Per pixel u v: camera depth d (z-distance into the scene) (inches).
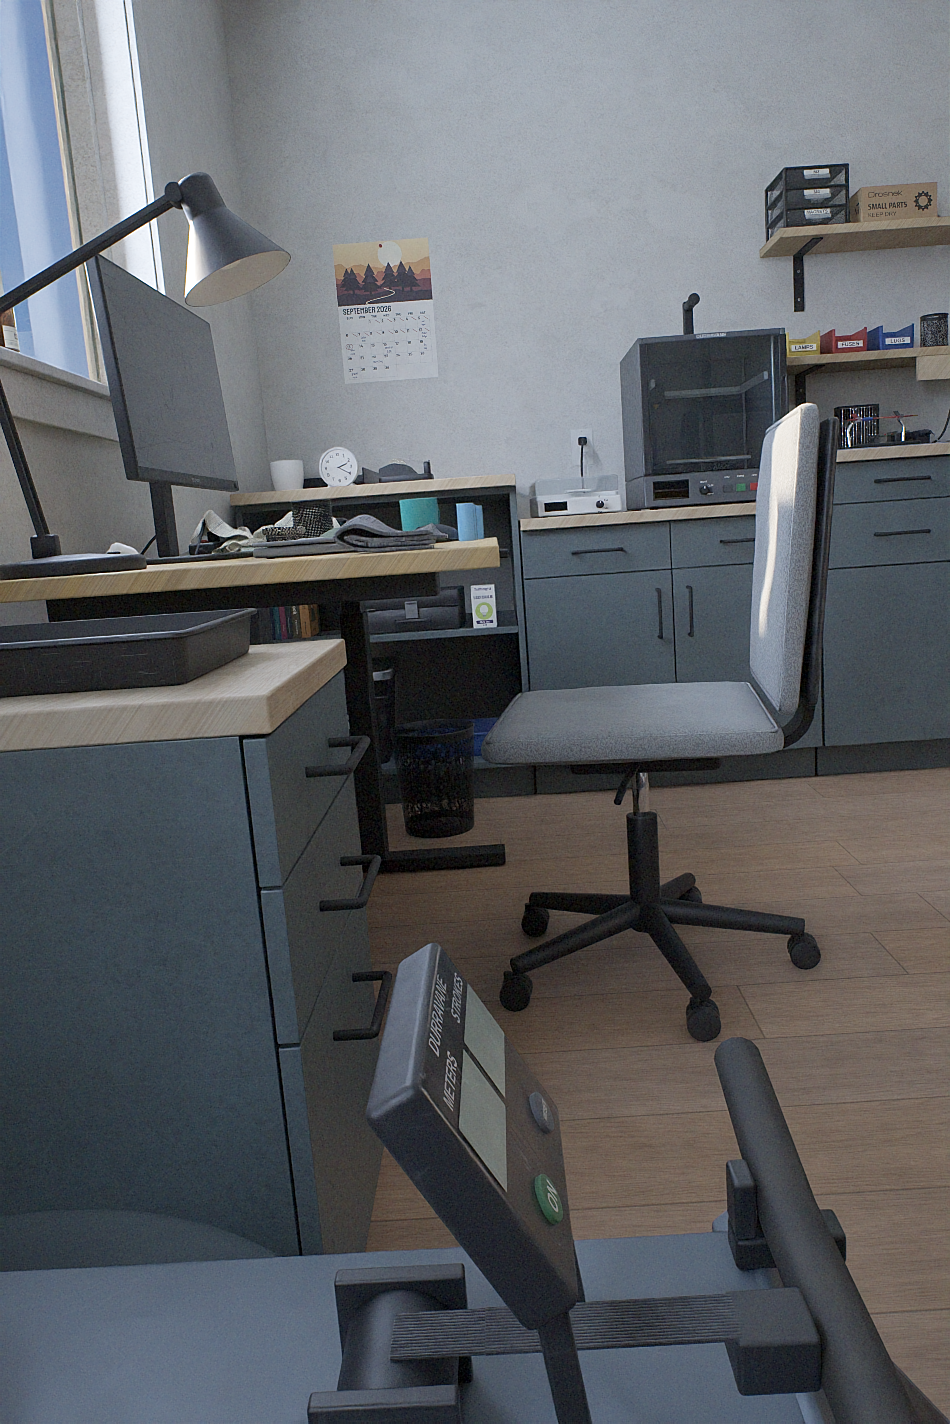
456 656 136.17
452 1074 15.24
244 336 123.33
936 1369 35.93
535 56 123.52
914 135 124.78
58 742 30.31
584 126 124.87
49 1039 31.99
